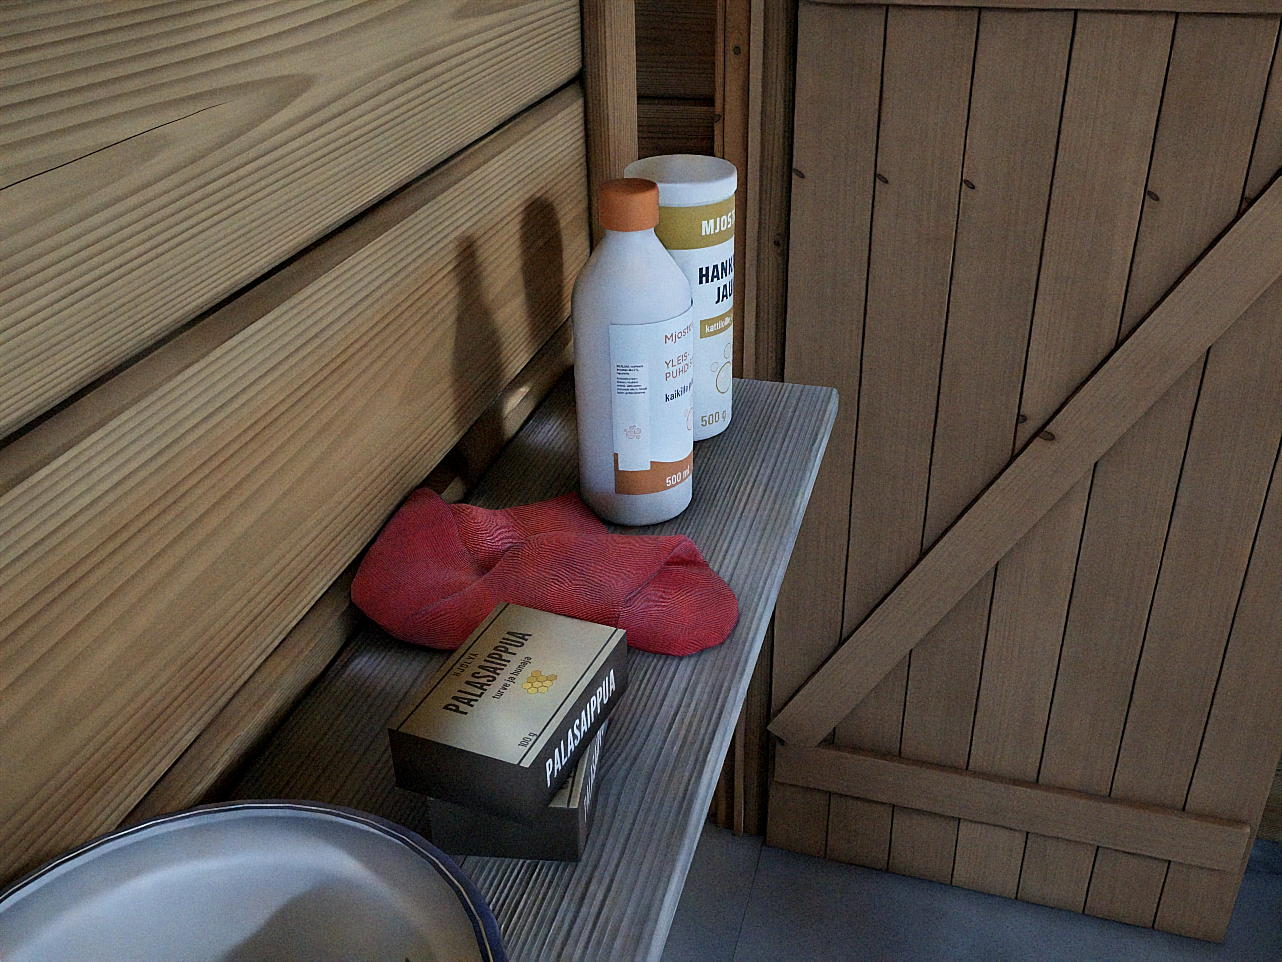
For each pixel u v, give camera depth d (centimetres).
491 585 60.8
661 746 54.4
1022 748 213.2
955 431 188.9
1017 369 181.2
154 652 46.9
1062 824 215.9
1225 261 163.3
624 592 59.7
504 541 67.6
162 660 47.5
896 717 218.4
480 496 74.1
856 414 192.7
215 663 51.0
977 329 180.1
